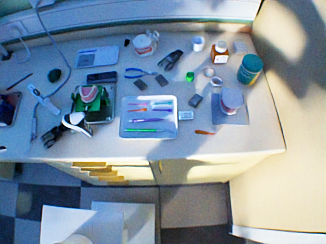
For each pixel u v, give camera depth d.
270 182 0.784
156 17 0.782
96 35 0.907
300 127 0.581
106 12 0.743
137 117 0.724
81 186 1.499
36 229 1.346
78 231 0.683
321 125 0.478
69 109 0.751
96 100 0.702
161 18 0.851
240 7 0.727
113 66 0.832
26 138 0.704
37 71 0.845
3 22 0.700
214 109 0.730
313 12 0.445
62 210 0.716
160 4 0.724
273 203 0.747
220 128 0.701
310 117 0.527
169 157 0.666
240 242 1.291
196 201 1.436
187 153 0.667
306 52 0.515
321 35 0.435
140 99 0.754
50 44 0.919
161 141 0.687
